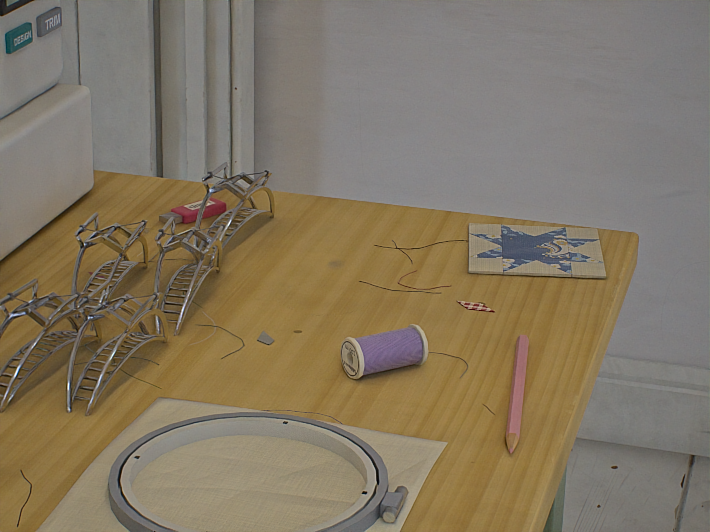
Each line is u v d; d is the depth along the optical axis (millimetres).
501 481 915
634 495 2413
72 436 951
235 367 1036
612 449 2537
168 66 2463
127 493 875
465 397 1006
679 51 2342
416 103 2468
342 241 1231
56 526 862
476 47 2416
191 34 2424
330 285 1156
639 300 2483
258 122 2544
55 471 914
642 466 2491
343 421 974
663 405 2511
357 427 967
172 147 2506
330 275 1172
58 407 982
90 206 1285
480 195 2492
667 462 2504
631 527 2332
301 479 911
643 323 2494
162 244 1218
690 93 2358
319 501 890
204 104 2458
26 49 1205
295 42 2485
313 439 945
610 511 2371
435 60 2438
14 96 1196
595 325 1105
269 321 1099
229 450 938
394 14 2431
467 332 1090
